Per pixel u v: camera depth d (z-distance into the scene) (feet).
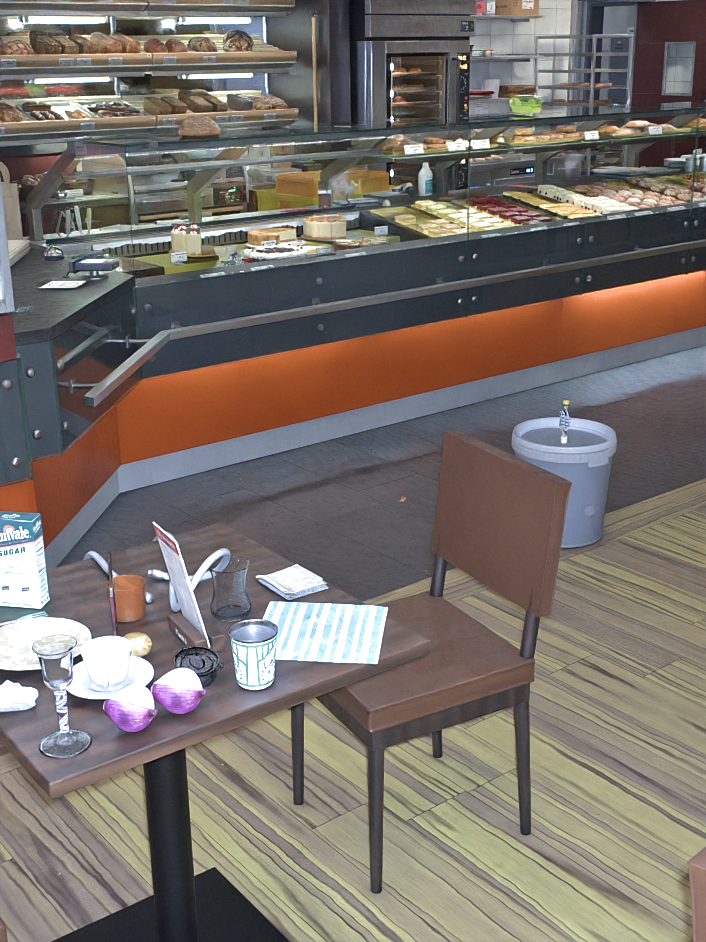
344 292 17.095
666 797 9.461
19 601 7.225
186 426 16.476
